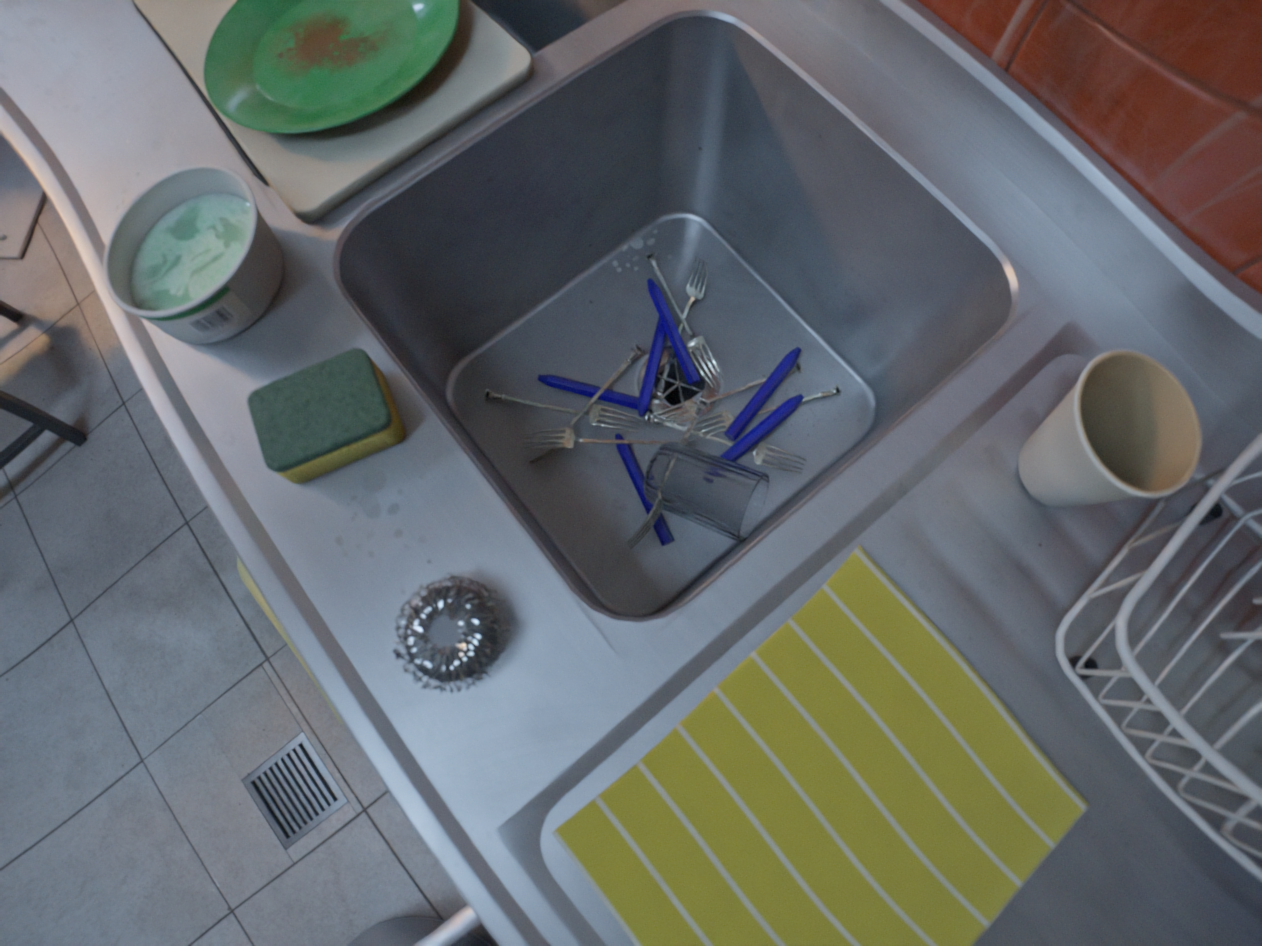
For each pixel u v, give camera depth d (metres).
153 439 1.410
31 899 1.166
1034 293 0.472
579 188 0.641
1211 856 0.375
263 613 1.307
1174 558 0.421
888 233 0.561
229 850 1.184
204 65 0.503
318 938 1.142
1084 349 0.461
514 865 0.377
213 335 0.458
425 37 0.515
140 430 1.417
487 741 0.396
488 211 0.584
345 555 0.427
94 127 0.532
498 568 0.423
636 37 0.543
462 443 0.450
